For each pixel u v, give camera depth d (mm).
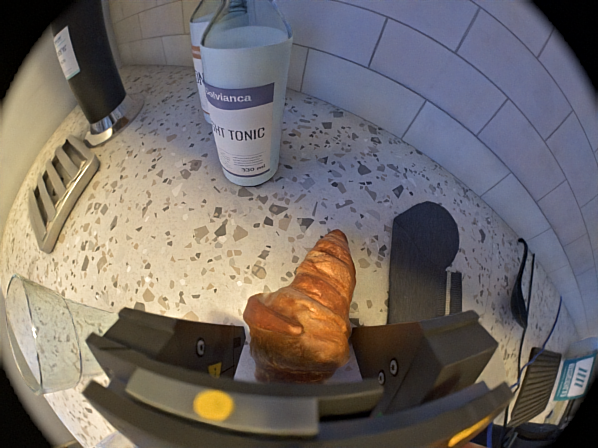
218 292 165
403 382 59
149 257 165
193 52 133
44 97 112
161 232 174
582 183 81
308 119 245
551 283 230
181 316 153
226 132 134
